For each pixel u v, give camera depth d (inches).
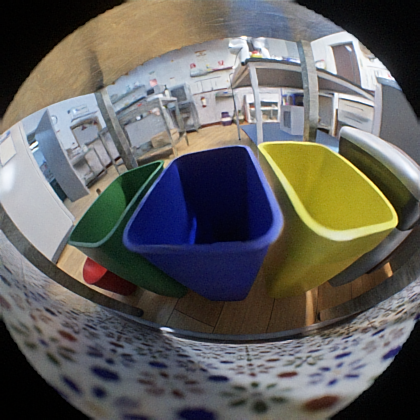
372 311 4.69
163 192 11.69
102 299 11.53
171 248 5.61
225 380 2.58
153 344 6.45
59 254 33.05
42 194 25.71
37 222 23.49
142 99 106.14
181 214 15.03
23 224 16.37
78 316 4.75
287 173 14.73
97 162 106.42
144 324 16.25
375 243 4.08
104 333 4.60
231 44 20.50
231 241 25.22
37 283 3.85
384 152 3.73
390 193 4.10
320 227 4.59
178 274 8.60
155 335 10.10
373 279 10.94
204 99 106.79
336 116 34.74
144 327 13.03
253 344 9.61
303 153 12.53
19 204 14.24
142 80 88.16
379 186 5.38
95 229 12.48
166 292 16.39
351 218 8.14
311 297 14.80
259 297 17.39
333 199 10.84
